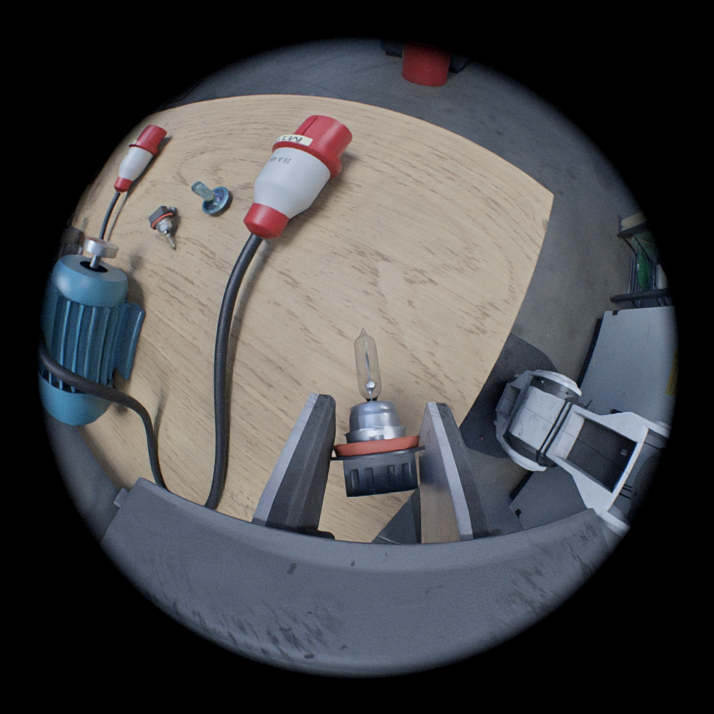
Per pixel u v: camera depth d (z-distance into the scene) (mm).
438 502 59
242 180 211
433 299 206
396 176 199
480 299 202
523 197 188
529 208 188
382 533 632
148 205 225
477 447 895
